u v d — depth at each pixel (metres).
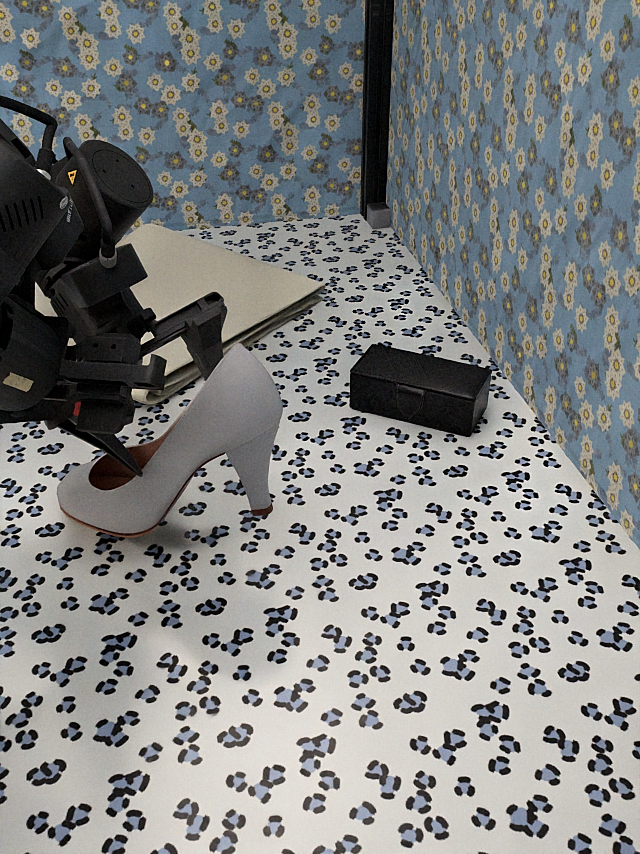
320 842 0.545
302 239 1.278
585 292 0.786
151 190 0.693
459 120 1.013
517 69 0.860
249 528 0.777
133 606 0.703
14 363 0.502
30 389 0.525
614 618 0.691
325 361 1.004
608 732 0.608
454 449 0.869
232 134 1.250
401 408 0.894
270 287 1.104
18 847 0.544
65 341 0.543
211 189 1.285
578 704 0.627
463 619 0.691
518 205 0.893
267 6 1.173
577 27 0.746
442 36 1.031
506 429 0.896
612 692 0.635
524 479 0.831
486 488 0.820
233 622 0.689
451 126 1.038
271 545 0.759
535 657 0.660
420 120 1.136
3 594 0.714
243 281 1.119
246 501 0.806
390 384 0.890
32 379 0.521
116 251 0.621
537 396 0.906
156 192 1.270
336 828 0.553
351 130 1.283
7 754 0.596
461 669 0.651
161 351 0.973
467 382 0.878
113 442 0.680
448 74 1.028
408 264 1.209
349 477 0.834
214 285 1.114
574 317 0.811
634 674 0.648
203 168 1.266
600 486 0.804
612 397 0.764
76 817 0.560
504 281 0.949
